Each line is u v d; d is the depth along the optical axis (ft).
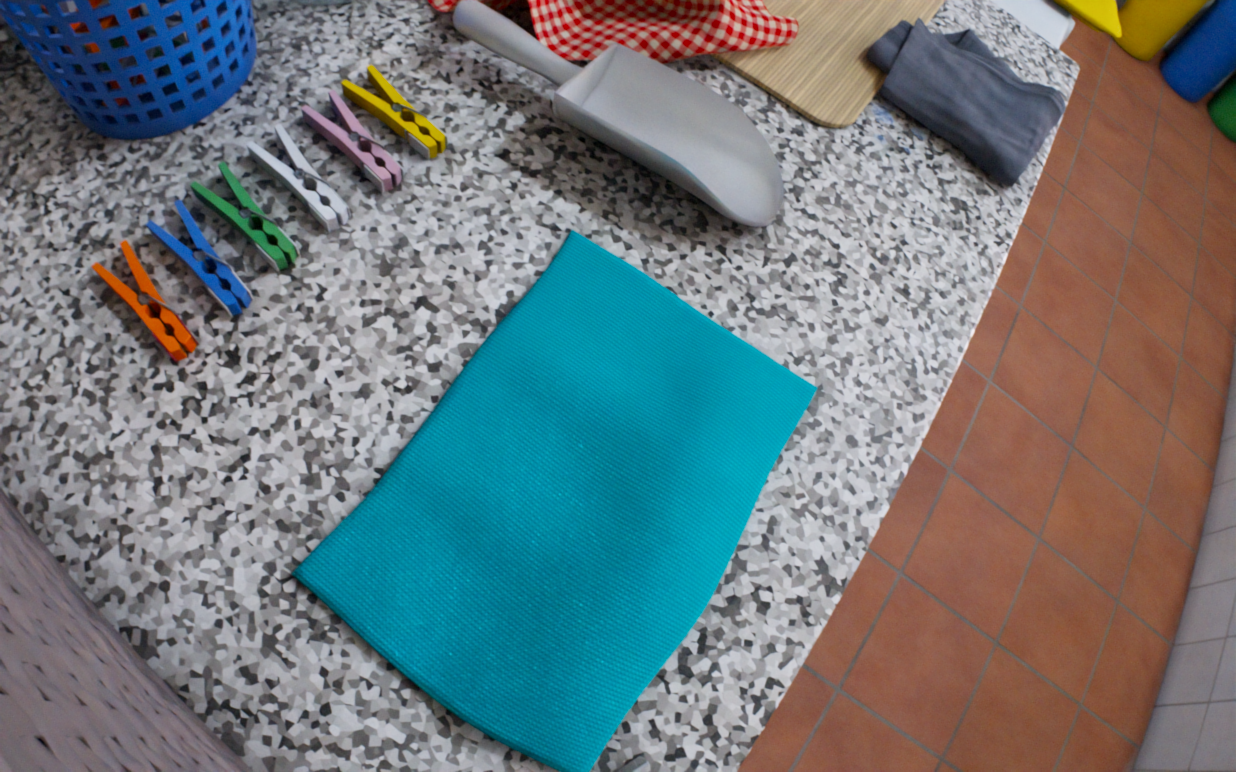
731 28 1.410
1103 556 4.549
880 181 1.446
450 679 0.930
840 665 3.966
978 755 3.867
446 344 1.138
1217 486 4.918
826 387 1.229
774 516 1.122
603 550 0.999
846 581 1.100
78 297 1.051
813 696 3.871
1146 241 5.941
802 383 1.180
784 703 3.831
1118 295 5.567
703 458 1.057
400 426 1.074
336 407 1.067
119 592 0.899
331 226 1.170
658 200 1.320
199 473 0.988
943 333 1.322
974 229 1.447
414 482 1.030
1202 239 6.182
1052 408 4.951
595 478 1.060
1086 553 4.533
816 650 3.980
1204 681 3.868
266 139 1.230
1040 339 5.183
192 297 1.090
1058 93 1.571
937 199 1.459
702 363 1.164
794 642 1.048
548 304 1.186
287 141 1.196
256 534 0.972
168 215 1.138
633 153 1.244
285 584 0.954
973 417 4.788
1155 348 5.425
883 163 1.469
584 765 0.904
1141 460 4.936
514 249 1.226
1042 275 5.453
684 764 0.953
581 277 1.216
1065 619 4.311
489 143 1.306
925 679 4.009
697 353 1.179
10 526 0.790
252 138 1.226
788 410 1.144
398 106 1.267
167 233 1.088
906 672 4.009
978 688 4.036
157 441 0.992
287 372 1.073
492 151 1.300
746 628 1.045
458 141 1.297
